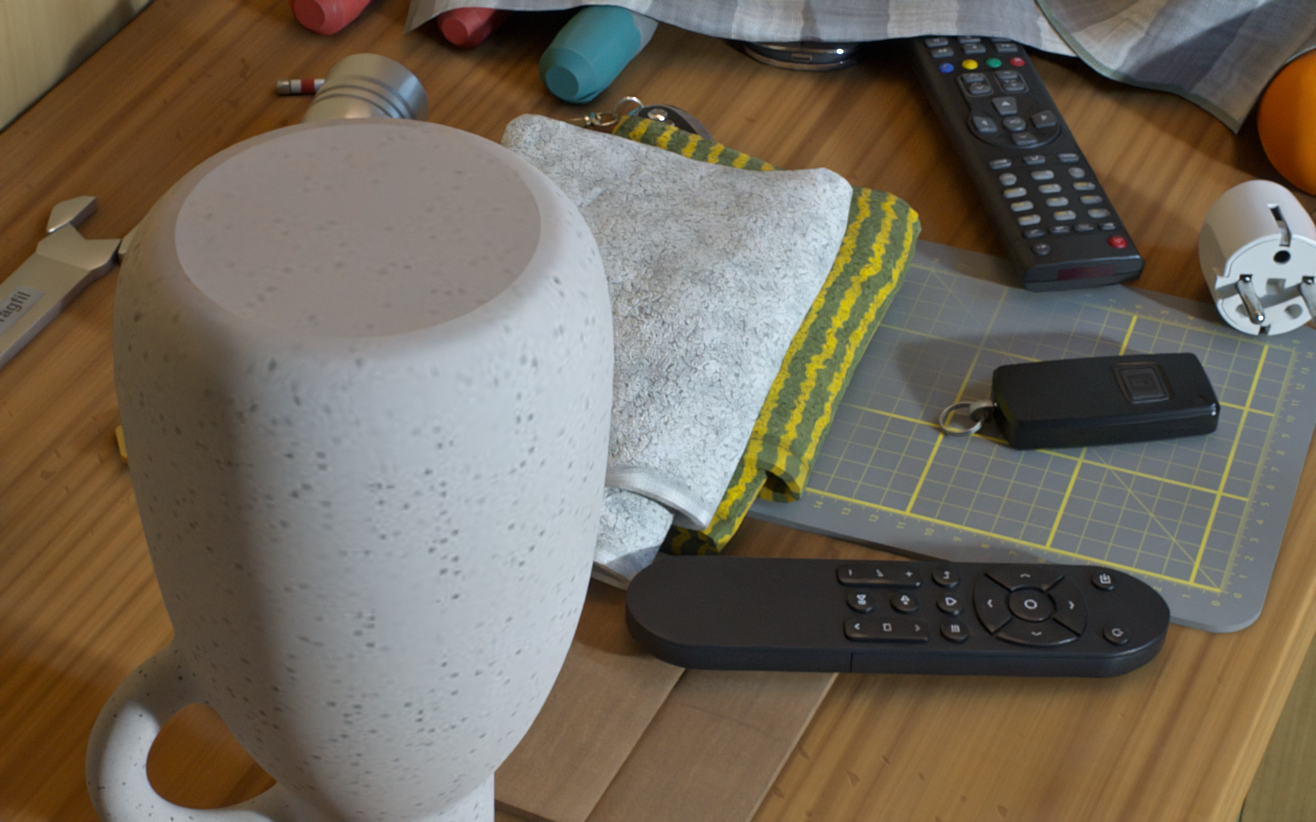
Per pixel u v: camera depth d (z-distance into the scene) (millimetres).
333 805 815
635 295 1015
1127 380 1056
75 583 988
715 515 998
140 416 731
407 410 702
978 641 950
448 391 705
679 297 1012
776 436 1014
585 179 1071
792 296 1021
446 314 712
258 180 755
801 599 959
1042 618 959
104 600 982
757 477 1008
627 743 929
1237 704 954
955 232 1155
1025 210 1127
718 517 998
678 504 978
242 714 784
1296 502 1032
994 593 966
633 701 944
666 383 994
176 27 1261
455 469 714
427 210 746
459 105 1218
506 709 788
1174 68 1222
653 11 1230
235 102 1217
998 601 963
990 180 1144
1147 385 1054
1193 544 1009
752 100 1225
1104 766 931
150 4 1281
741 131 1207
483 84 1231
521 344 715
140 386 726
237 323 709
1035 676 952
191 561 747
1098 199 1133
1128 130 1213
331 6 1243
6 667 956
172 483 732
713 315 1008
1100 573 977
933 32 1224
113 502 1020
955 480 1033
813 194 1050
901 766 929
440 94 1224
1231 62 1220
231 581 740
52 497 1022
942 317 1107
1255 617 983
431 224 741
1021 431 1038
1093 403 1046
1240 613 983
